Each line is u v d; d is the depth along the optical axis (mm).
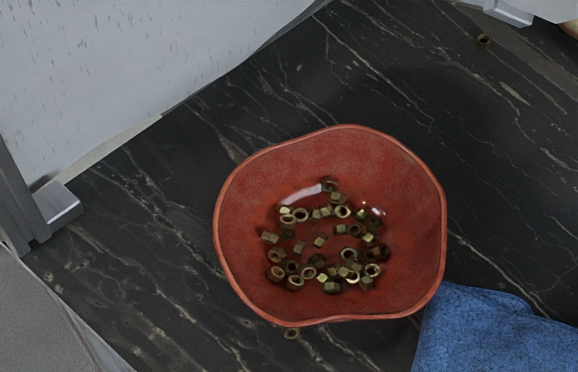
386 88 1164
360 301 1081
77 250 1114
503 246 1115
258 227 1105
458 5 1191
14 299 1858
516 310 1092
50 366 1826
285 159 1093
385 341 1088
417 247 1085
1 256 1879
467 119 1154
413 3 1192
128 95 1091
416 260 1081
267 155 1079
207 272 1108
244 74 1169
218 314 1096
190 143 1147
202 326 1092
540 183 1134
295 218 1098
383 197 1110
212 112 1156
